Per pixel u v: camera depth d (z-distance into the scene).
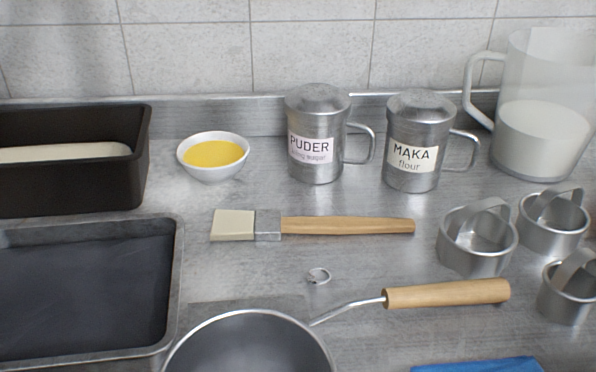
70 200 0.520
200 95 0.640
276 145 0.658
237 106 0.646
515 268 0.479
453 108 0.539
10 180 0.493
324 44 0.625
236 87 0.647
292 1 0.591
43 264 0.439
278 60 0.631
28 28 0.583
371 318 0.428
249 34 0.609
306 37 0.618
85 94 0.635
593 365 0.393
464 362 0.387
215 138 0.613
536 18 0.629
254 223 0.512
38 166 0.481
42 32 0.587
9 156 0.542
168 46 0.609
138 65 0.619
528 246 0.501
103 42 0.599
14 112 0.566
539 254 0.495
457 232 0.454
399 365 0.391
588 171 0.617
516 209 0.553
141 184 0.537
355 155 0.640
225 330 0.280
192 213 0.541
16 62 0.604
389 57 0.642
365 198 0.566
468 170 0.567
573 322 0.421
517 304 0.443
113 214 0.538
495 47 0.647
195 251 0.493
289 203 0.557
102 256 0.454
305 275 0.468
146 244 0.466
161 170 0.607
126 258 0.445
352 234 0.516
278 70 0.639
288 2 0.592
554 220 0.535
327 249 0.497
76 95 0.634
